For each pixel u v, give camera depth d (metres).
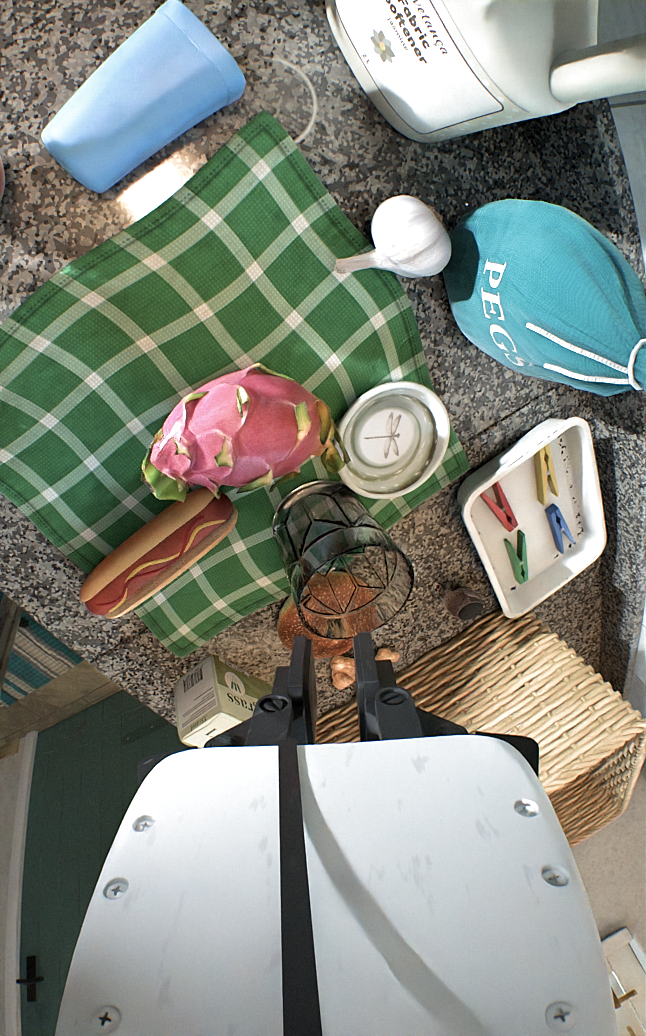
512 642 0.480
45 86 0.192
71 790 1.422
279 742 0.116
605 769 0.561
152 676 0.448
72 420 0.303
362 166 0.261
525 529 0.464
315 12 0.200
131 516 0.352
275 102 0.229
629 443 0.378
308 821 0.085
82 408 0.301
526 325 0.237
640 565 0.455
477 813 0.082
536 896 0.060
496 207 0.247
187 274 0.274
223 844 0.081
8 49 0.171
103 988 0.050
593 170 0.238
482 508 0.432
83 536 0.350
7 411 0.287
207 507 0.332
